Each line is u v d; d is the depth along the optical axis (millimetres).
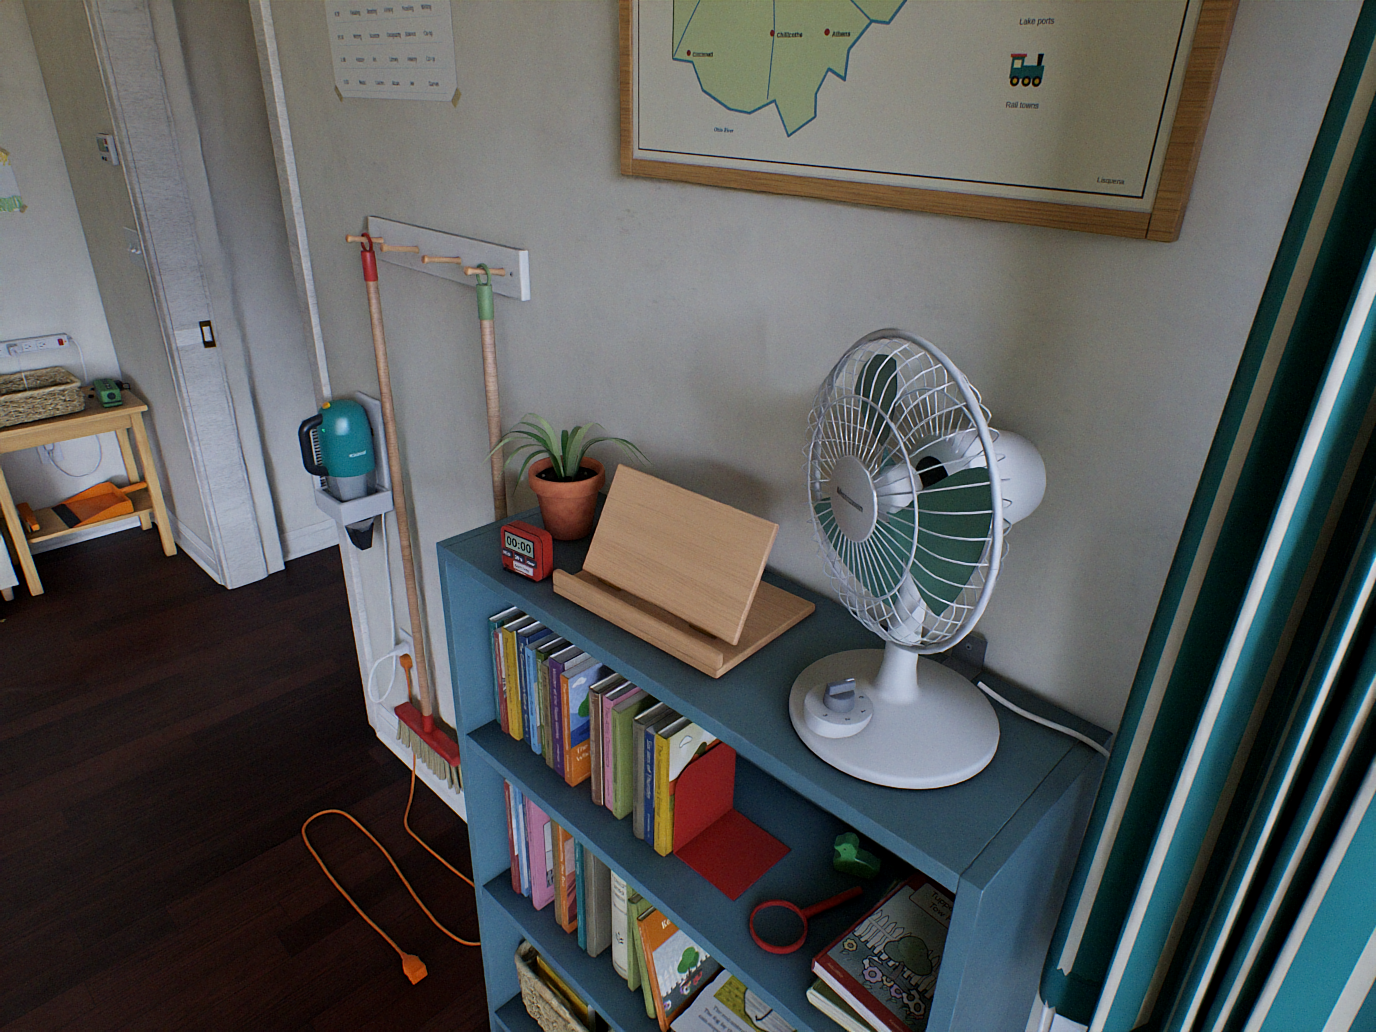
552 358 1455
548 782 1314
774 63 977
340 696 2710
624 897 1320
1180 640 705
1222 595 686
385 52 1528
